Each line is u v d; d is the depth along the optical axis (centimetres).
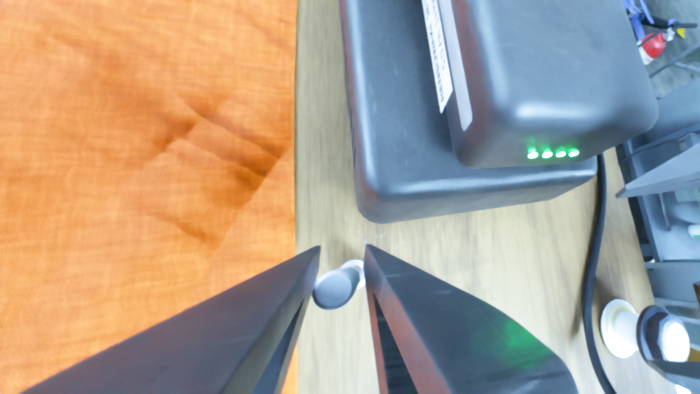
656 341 17.8
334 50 18.3
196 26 15.2
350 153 17.0
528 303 19.6
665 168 7.3
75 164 11.9
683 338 18.6
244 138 14.7
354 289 6.9
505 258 19.7
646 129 10.3
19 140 11.4
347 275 6.9
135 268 11.8
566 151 11.0
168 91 13.9
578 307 21.3
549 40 8.2
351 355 14.3
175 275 12.3
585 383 19.9
